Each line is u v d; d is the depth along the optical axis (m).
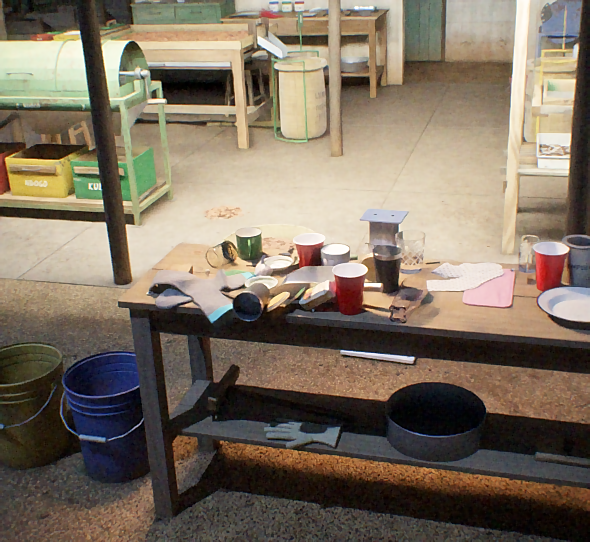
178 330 2.470
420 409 2.711
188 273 2.491
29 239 5.178
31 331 4.033
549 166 4.479
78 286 4.497
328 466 2.958
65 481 2.950
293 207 5.494
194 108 7.390
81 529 2.715
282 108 7.016
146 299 2.446
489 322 2.214
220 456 3.042
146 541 2.649
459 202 5.427
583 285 2.377
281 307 2.354
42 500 2.860
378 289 2.300
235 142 7.085
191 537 2.656
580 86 3.466
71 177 5.508
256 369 3.601
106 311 4.197
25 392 2.888
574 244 2.434
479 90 8.517
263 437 2.618
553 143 4.889
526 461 2.443
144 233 5.180
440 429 2.611
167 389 3.485
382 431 2.616
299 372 3.561
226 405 2.795
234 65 6.639
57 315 4.182
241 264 2.648
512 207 4.550
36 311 4.236
